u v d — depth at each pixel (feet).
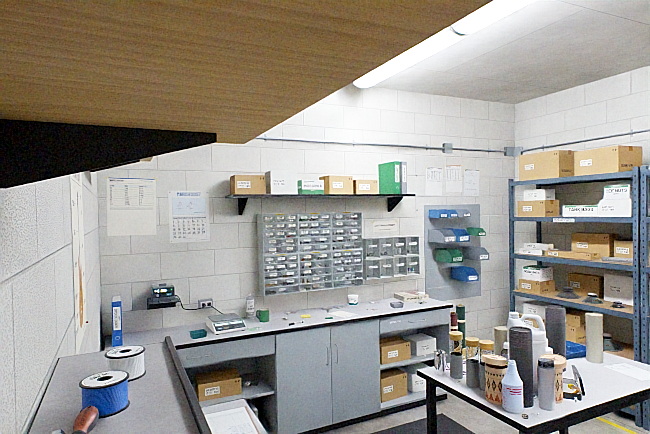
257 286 11.734
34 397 2.186
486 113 15.354
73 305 4.103
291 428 10.432
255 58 0.979
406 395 12.383
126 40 0.869
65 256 3.599
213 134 1.863
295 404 10.469
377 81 11.880
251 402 10.974
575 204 13.971
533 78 12.830
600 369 7.589
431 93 14.160
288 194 11.177
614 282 12.509
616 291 12.467
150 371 2.663
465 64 11.415
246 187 10.806
